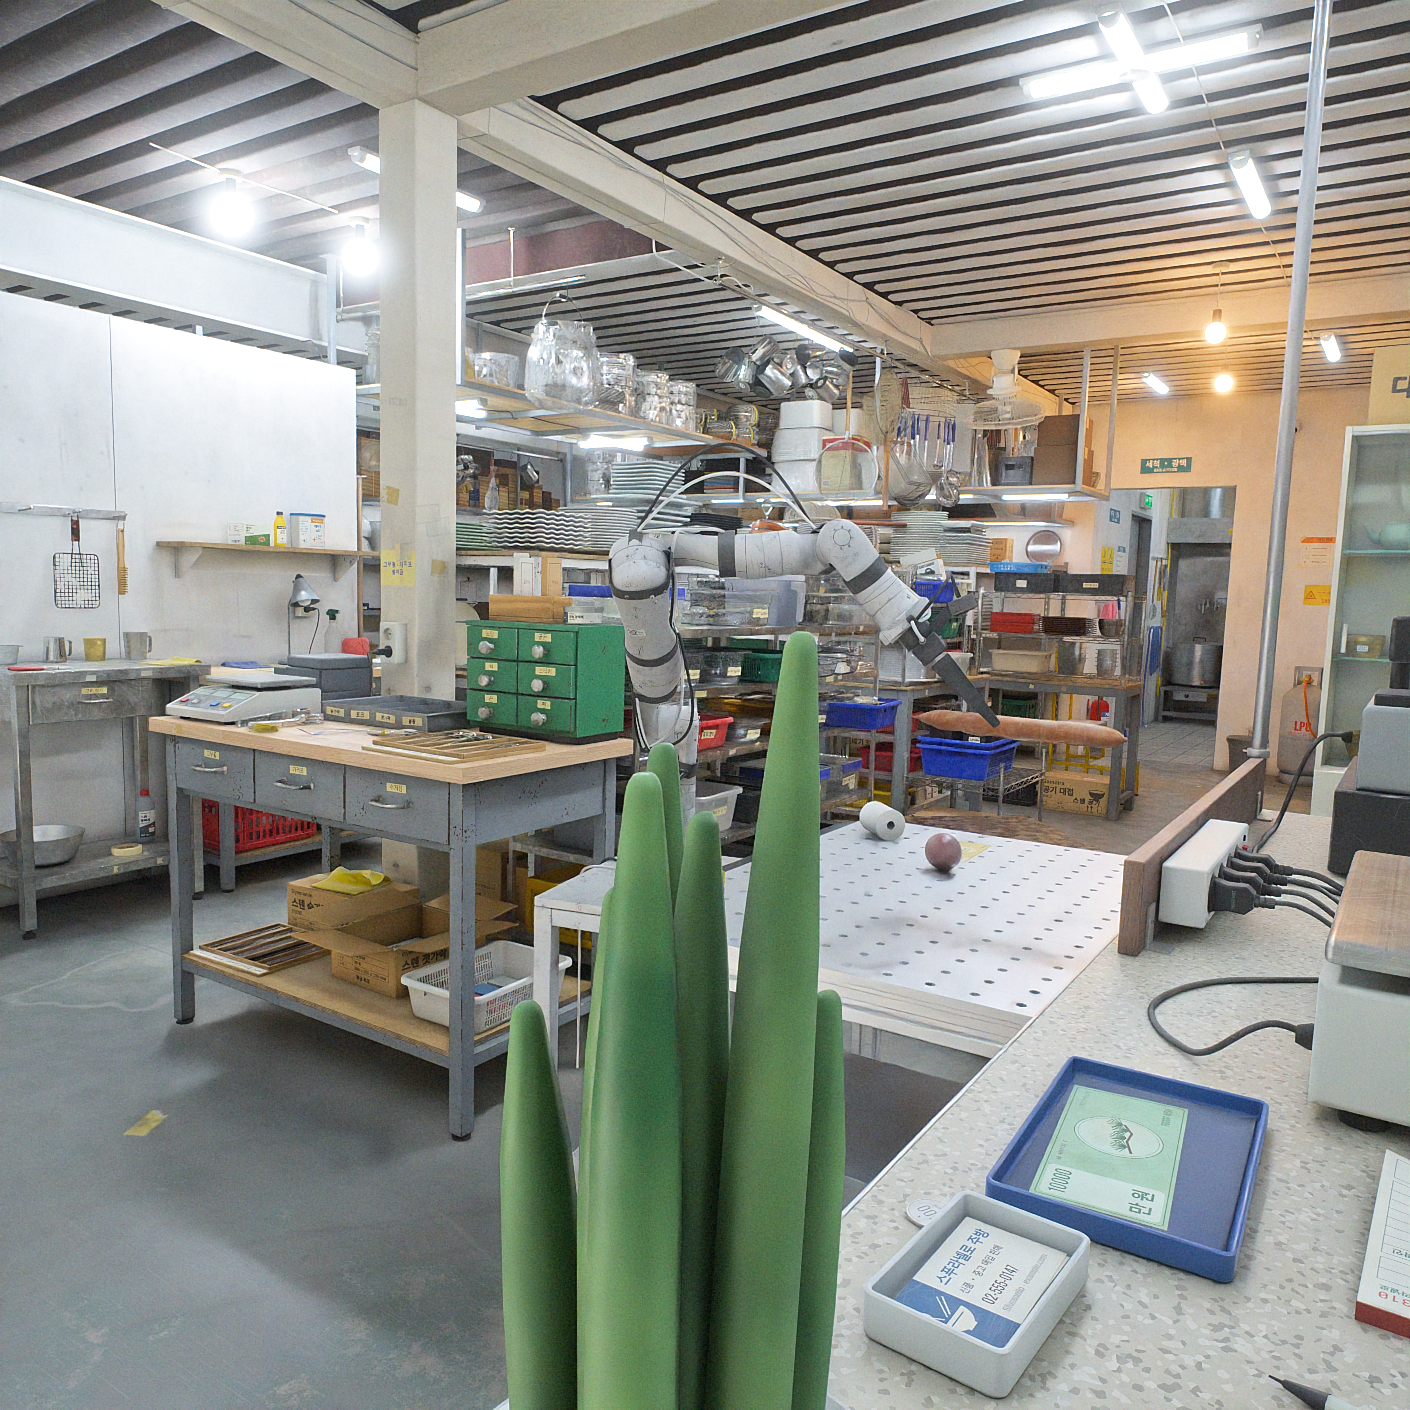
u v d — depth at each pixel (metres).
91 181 4.291
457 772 2.301
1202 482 8.121
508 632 2.706
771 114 3.518
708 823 0.237
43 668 3.657
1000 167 3.900
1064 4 2.819
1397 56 3.075
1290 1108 0.699
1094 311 5.677
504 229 4.724
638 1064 0.211
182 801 2.959
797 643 0.218
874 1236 0.546
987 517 8.559
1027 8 2.866
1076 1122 0.659
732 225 4.409
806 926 0.221
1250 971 0.958
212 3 2.595
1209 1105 0.688
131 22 3.038
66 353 4.025
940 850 1.772
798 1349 0.253
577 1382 0.244
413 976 2.634
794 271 4.869
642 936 0.210
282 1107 2.568
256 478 4.711
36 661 4.004
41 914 3.946
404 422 3.192
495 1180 2.282
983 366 6.906
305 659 3.143
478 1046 2.491
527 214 4.541
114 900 4.140
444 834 2.381
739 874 1.736
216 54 3.210
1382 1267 0.518
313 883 3.228
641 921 0.210
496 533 3.352
